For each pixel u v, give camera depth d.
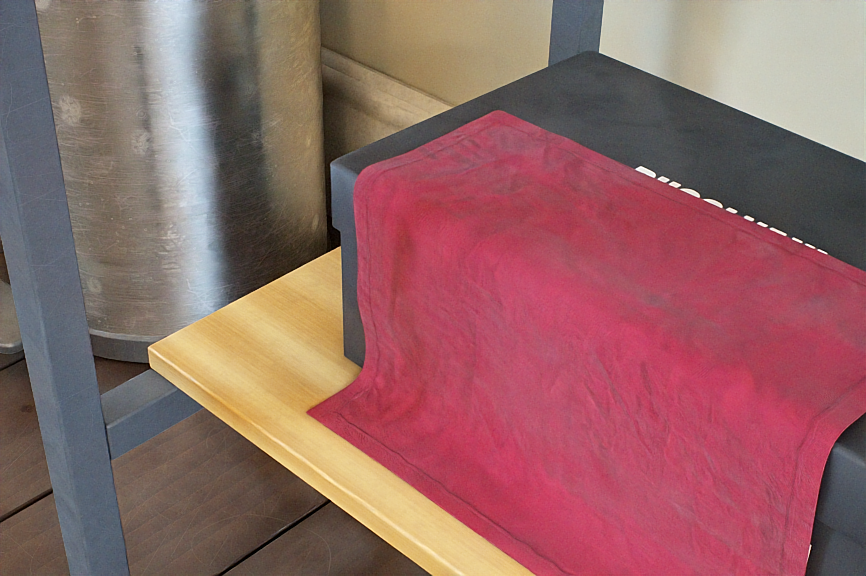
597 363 0.534
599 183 0.615
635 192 0.609
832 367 0.502
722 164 0.636
